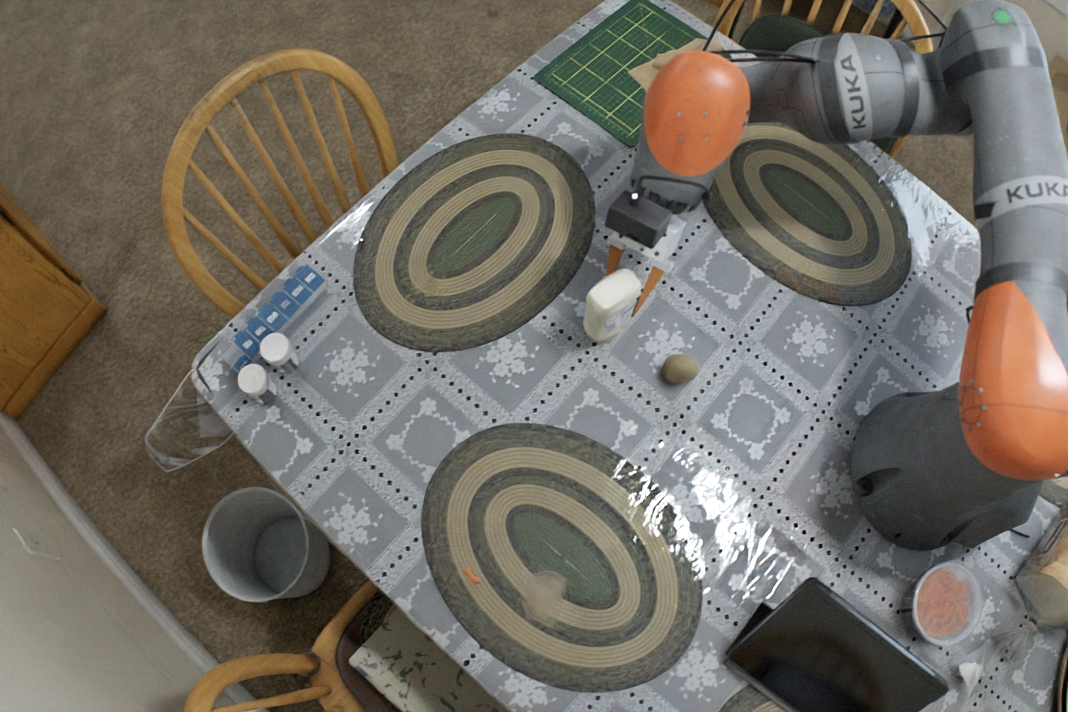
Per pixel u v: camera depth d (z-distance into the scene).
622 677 0.941
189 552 1.725
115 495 1.769
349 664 1.202
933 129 0.847
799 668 0.883
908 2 1.154
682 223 0.999
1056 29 1.831
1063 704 0.867
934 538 0.957
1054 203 0.679
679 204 0.942
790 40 1.340
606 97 1.254
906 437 0.928
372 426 1.061
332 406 1.071
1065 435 0.623
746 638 0.911
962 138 2.171
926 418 0.890
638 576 0.988
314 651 1.236
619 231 0.913
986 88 0.713
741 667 0.927
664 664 0.946
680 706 0.929
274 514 1.716
